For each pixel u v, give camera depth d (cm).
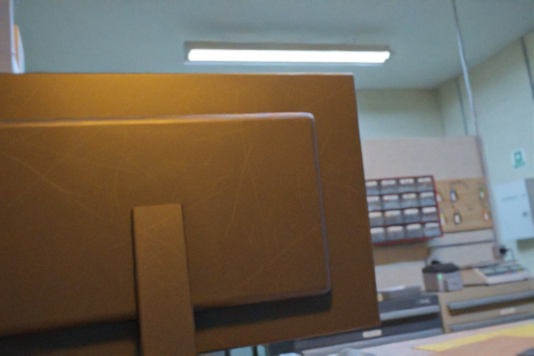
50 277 56.9
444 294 266.2
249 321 64.9
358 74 501.4
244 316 64.8
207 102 66.6
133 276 59.3
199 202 62.4
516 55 464.7
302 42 416.6
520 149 466.0
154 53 405.5
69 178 58.6
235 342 64.1
